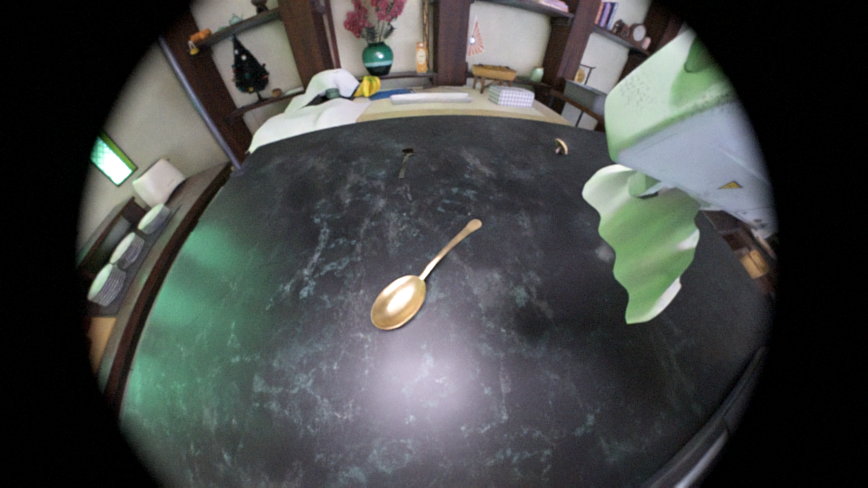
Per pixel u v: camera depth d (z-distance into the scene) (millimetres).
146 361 174
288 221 346
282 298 259
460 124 593
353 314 250
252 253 304
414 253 303
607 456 141
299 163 472
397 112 824
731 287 250
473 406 191
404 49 1140
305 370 208
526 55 1192
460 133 548
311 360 215
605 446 148
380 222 338
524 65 1269
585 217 356
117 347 237
